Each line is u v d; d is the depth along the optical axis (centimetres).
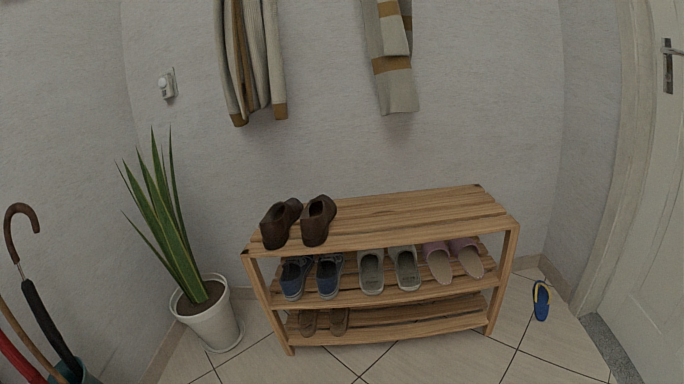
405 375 78.4
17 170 29.6
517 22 69.8
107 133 69.5
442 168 94.0
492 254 110.5
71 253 50.3
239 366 85.6
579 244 81.6
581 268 79.8
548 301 89.7
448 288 76.7
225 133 88.6
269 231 67.9
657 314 42.5
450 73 79.7
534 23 69.1
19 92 25.8
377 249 90.1
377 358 86.7
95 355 48.7
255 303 119.2
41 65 32.2
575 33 61.8
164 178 77.2
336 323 91.7
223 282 99.1
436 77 80.5
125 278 74.0
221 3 58.6
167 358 84.0
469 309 90.5
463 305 92.6
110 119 70.5
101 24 54.6
